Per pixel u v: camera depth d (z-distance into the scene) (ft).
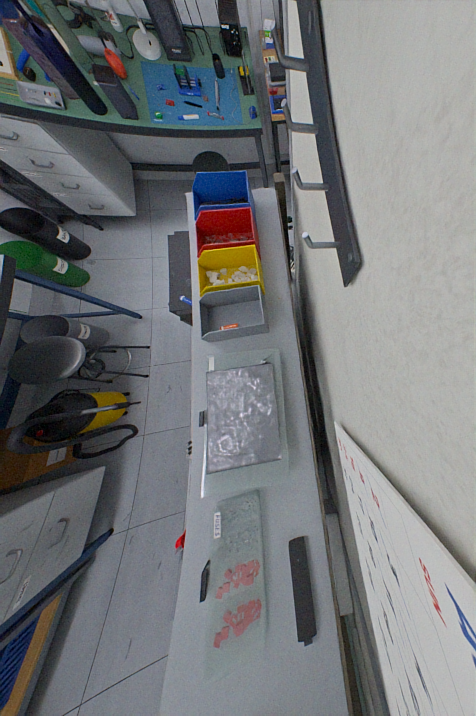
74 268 6.061
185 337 5.976
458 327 0.243
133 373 5.719
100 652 4.591
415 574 0.408
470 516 0.288
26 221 6.003
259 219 1.807
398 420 0.425
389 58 0.344
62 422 4.314
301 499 1.286
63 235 6.012
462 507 0.297
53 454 4.909
